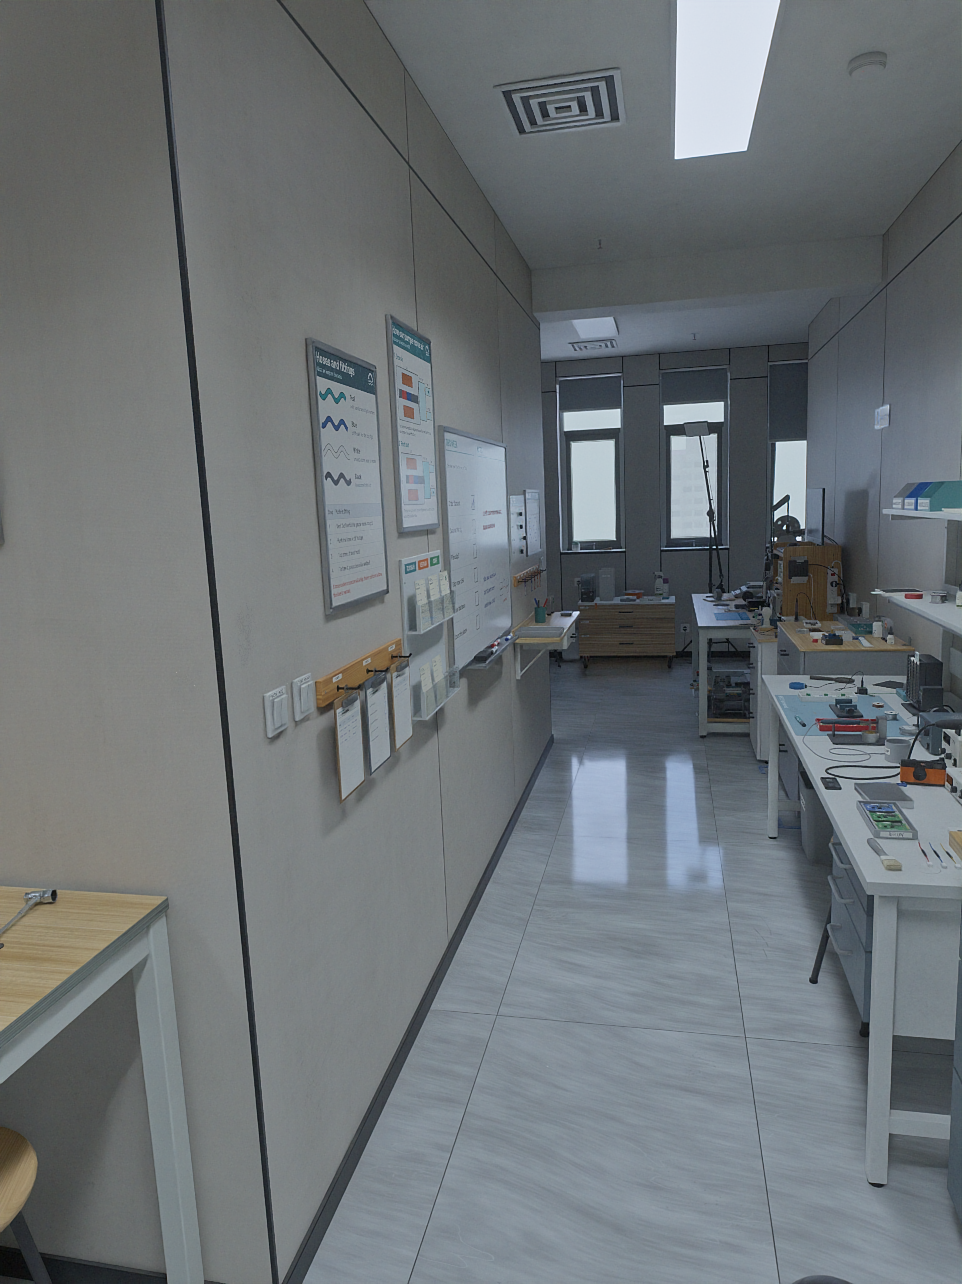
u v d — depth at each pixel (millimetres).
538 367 5269
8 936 1480
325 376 1970
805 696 3438
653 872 3725
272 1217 1707
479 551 3533
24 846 1680
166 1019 1611
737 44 2510
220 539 1527
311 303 1923
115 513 1519
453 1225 1948
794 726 3091
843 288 4738
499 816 3990
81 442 1511
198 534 1492
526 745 4748
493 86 2773
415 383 2669
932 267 3741
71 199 1441
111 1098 1737
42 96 1422
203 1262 1756
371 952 2281
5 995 1296
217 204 1524
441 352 3021
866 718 3157
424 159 2824
